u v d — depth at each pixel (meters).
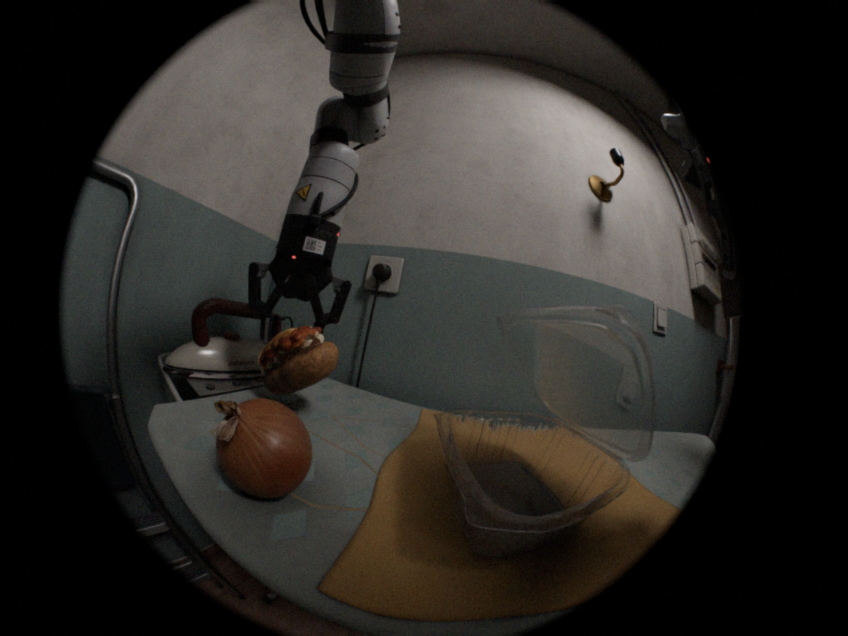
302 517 0.088
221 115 0.216
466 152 0.457
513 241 0.409
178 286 0.285
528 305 0.389
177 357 0.199
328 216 0.214
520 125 0.420
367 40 0.073
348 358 0.479
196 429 0.119
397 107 0.542
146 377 0.198
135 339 0.177
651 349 0.271
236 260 0.438
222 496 0.070
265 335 0.235
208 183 0.287
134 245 0.150
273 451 0.091
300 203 0.198
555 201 0.385
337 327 0.494
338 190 0.213
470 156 0.453
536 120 0.405
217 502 0.062
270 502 0.089
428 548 0.079
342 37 0.066
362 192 0.522
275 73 0.260
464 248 0.436
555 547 0.053
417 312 0.448
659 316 0.261
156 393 0.219
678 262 0.232
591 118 0.336
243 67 0.158
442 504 0.129
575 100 0.352
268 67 0.223
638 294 0.301
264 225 0.501
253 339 0.366
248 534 0.052
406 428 0.276
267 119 0.350
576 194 0.368
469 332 0.416
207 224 0.325
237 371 0.292
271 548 0.050
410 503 0.128
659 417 0.220
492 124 0.444
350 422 0.261
